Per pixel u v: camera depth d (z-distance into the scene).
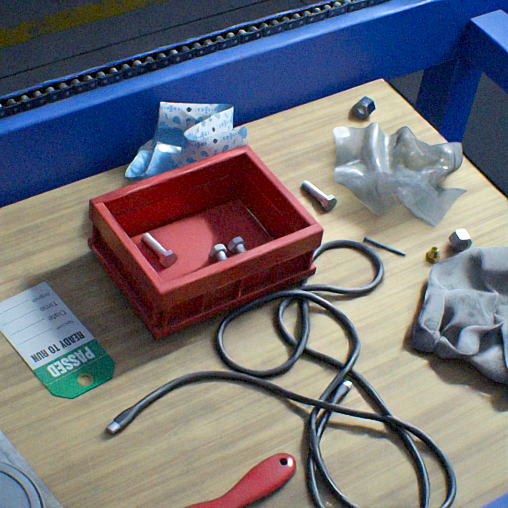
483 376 1.304
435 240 1.438
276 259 1.302
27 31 2.912
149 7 3.030
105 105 1.400
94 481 1.163
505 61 1.645
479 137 2.824
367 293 1.369
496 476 1.216
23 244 1.362
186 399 1.242
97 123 1.412
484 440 1.246
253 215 1.417
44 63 2.836
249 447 1.210
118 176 1.453
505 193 2.703
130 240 1.273
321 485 1.188
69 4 3.005
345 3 1.562
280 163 1.500
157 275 1.244
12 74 2.801
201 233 1.384
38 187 1.427
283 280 1.338
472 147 2.797
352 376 1.281
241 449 1.207
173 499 1.159
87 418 1.212
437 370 1.303
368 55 1.609
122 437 1.201
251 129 1.537
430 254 1.405
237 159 1.386
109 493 1.155
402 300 1.367
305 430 1.231
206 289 1.266
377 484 1.195
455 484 1.196
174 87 1.444
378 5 1.584
